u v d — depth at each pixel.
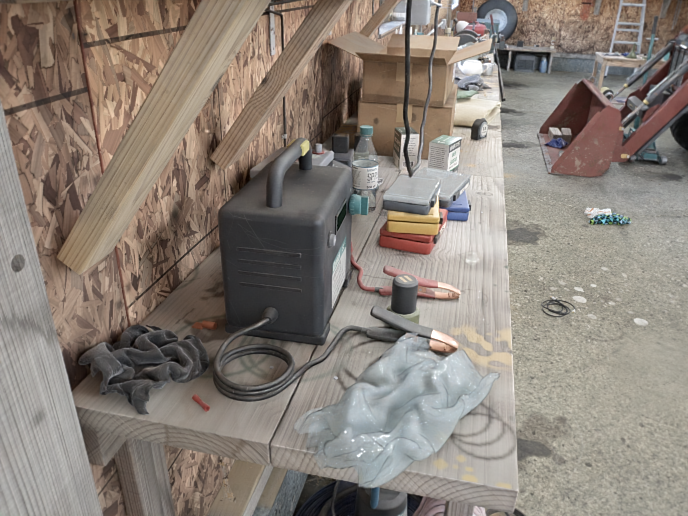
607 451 2.012
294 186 0.930
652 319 2.809
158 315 0.990
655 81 5.319
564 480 1.891
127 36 0.842
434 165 1.642
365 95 1.805
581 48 10.285
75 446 0.740
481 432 0.754
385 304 1.041
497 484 0.677
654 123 4.741
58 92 0.717
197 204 1.133
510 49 9.994
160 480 1.031
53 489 0.705
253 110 1.073
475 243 1.288
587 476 1.908
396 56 1.631
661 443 2.051
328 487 1.789
